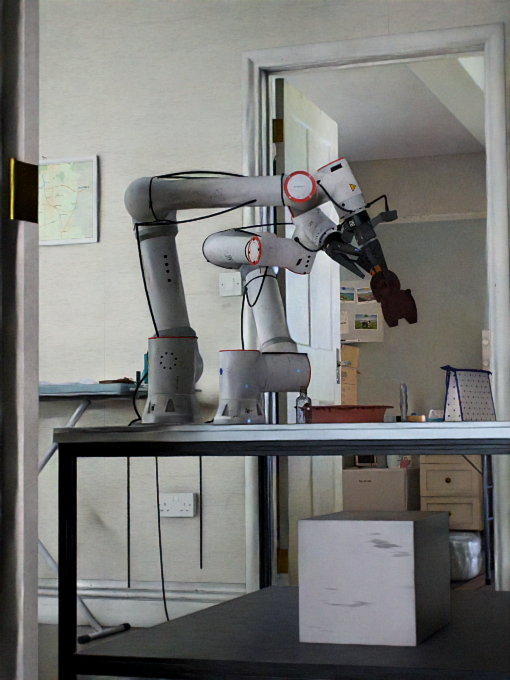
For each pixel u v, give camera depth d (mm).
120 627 4995
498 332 4760
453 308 8717
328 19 5054
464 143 8483
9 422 2059
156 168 5247
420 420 6674
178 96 5235
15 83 2090
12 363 2062
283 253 3810
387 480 8246
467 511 8162
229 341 5103
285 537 5115
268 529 4367
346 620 3106
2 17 2050
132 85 5303
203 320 5143
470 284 8691
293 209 3558
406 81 7004
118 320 5259
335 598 3117
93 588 5212
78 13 5401
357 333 8908
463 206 8738
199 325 5147
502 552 4709
